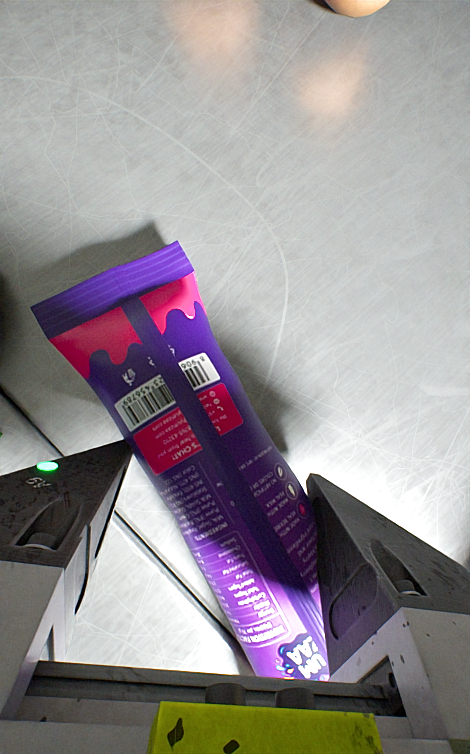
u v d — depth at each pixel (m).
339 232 0.160
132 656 0.134
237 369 0.149
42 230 0.143
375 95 0.169
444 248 0.167
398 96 0.171
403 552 0.097
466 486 0.157
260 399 0.149
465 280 0.167
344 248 0.160
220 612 0.139
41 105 0.148
